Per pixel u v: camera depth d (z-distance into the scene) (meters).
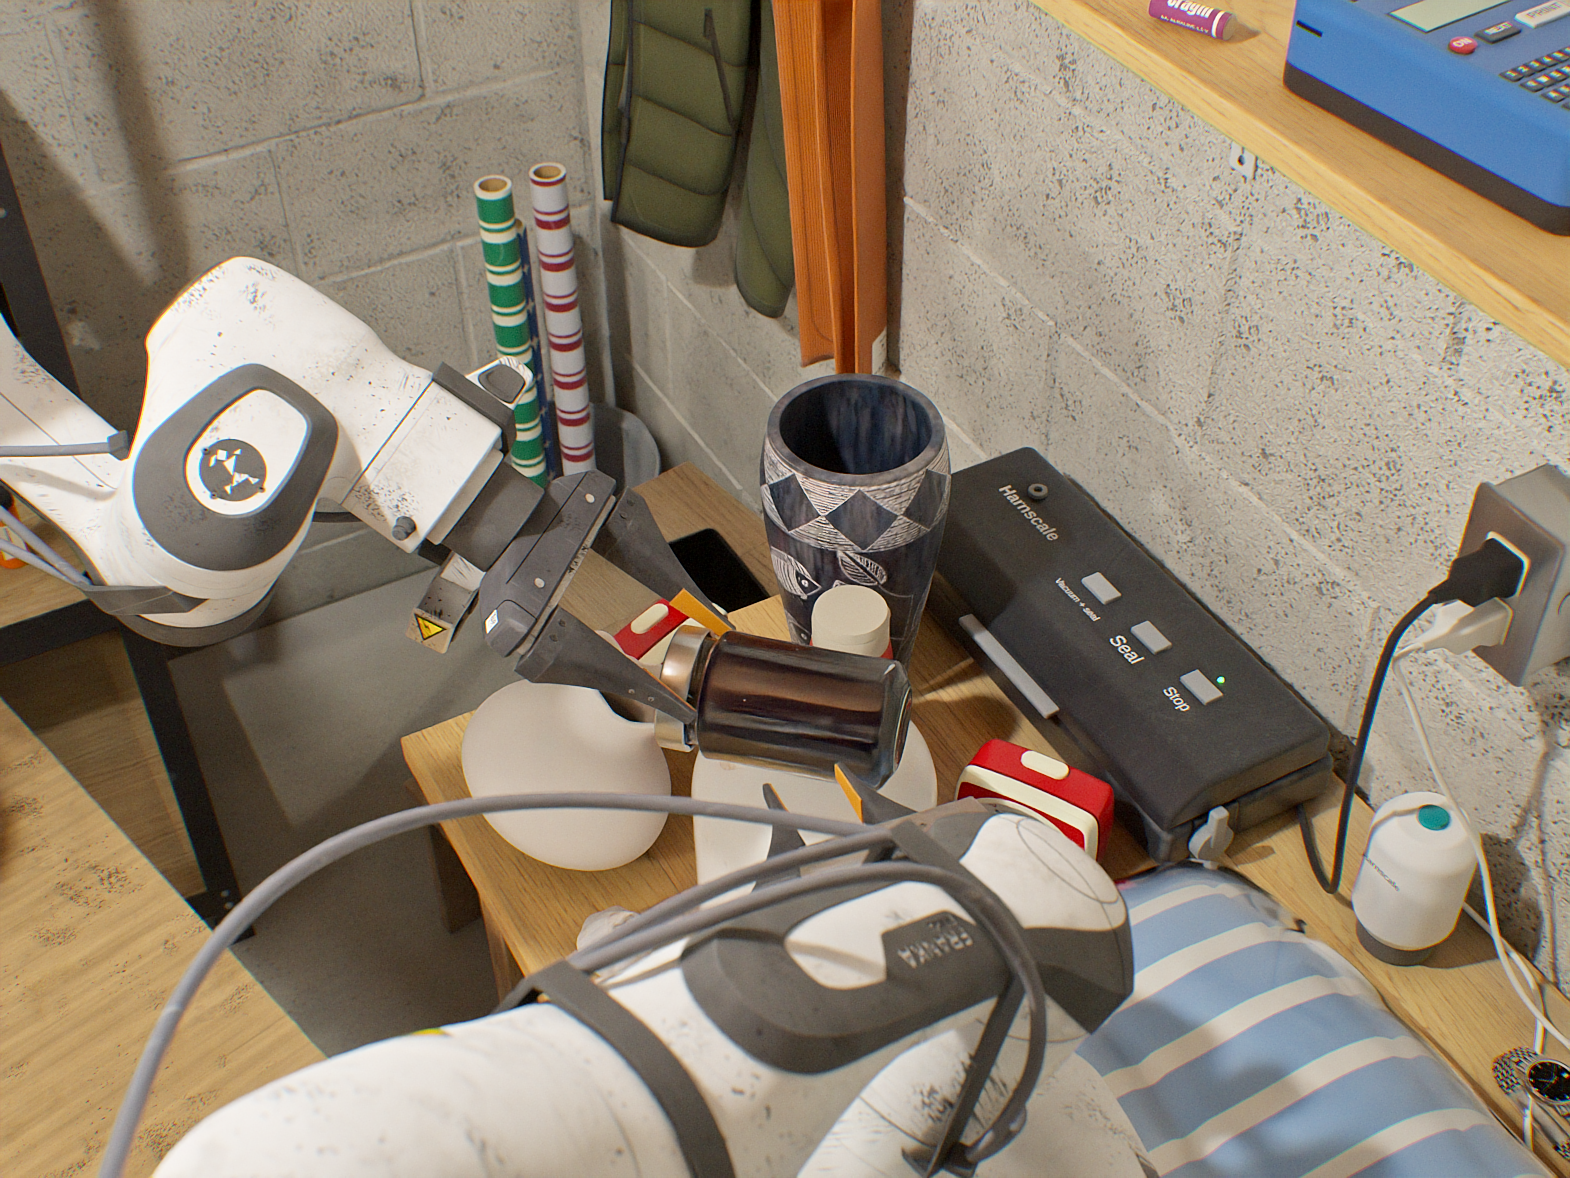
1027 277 1.626
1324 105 1.016
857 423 1.440
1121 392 1.559
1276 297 1.342
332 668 2.624
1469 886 1.373
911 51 1.671
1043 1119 0.783
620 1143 0.529
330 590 2.702
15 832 1.490
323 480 1.001
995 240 1.652
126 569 1.020
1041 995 0.668
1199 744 1.361
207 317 1.001
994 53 1.557
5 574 1.925
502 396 1.082
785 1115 0.575
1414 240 0.940
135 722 2.412
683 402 2.493
